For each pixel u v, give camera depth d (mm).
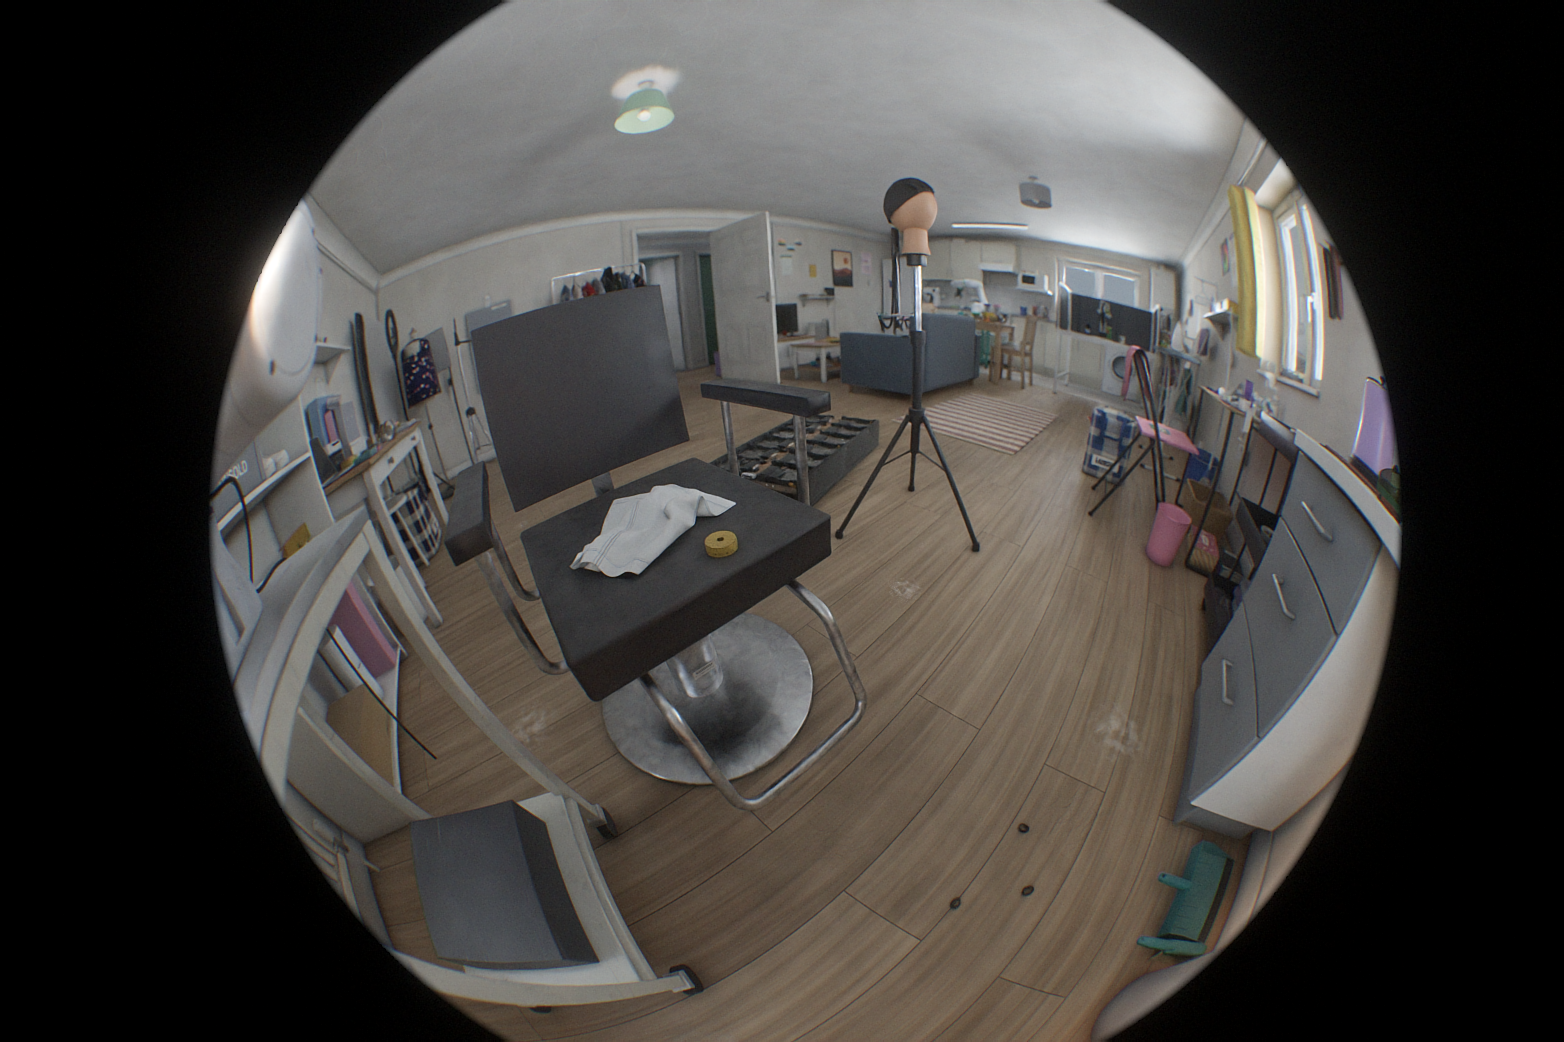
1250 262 554
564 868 331
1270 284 522
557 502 1952
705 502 667
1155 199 1325
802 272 4975
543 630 1088
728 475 837
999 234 4475
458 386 2484
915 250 1004
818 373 4696
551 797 440
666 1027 166
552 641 1048
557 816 411
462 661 916
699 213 3537
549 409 665
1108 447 1741
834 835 586
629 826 579
